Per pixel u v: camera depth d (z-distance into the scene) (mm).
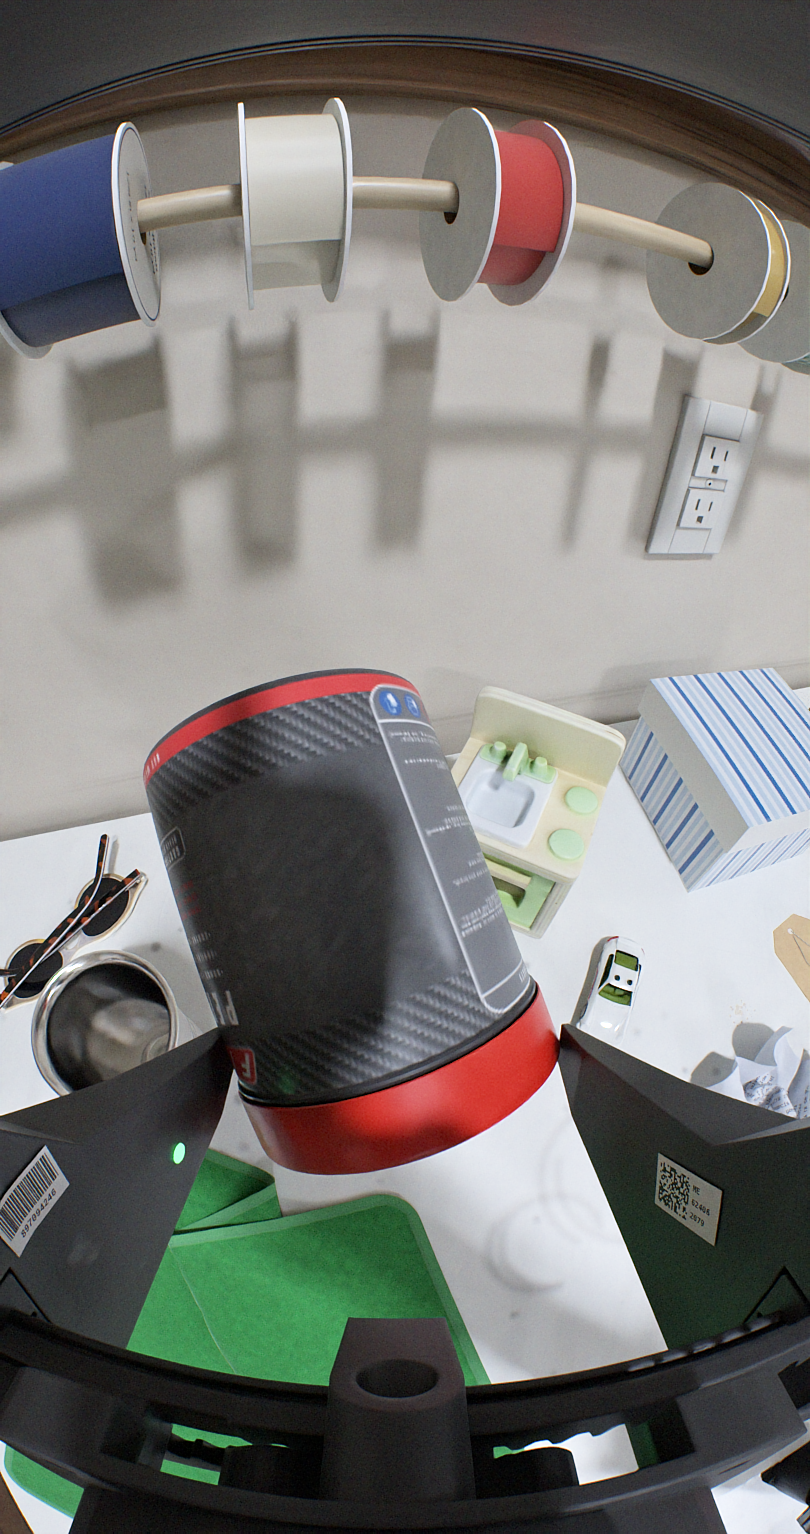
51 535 224
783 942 310
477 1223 214
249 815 94
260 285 115
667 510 300
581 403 241
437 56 77
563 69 80
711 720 325
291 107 98
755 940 314
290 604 301
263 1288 181
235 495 242
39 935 312
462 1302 184
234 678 331
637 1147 72
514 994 101
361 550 286
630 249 170
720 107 84
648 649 408
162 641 295
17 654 267
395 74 84
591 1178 226
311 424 224
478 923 101
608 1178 78
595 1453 107
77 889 338
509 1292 187
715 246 116
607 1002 278
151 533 243
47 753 330
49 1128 56
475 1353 162
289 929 90
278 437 225
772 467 289
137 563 253
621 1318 169
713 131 98
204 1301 172
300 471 242
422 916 94
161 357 178
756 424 255
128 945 314
